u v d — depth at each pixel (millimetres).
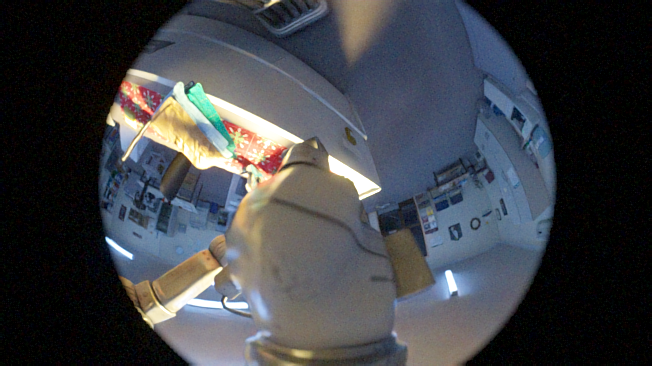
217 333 427
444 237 2772
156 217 1582
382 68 850
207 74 150
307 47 686
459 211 2638
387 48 661
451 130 1422
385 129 1541
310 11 316
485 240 1645
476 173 1841
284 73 393
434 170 2516
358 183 534
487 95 587
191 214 2604
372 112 1319
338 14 420
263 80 292
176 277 85
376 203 4152
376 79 962
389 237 54
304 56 759
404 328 730
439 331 384
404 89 1017
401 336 600
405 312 1097
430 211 3240
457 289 965
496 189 1430
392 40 579
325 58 791
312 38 616
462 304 558
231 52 224
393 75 898
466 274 1214
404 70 826
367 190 602
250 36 377
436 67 686
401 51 656
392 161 2170
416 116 1312
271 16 233
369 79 969
